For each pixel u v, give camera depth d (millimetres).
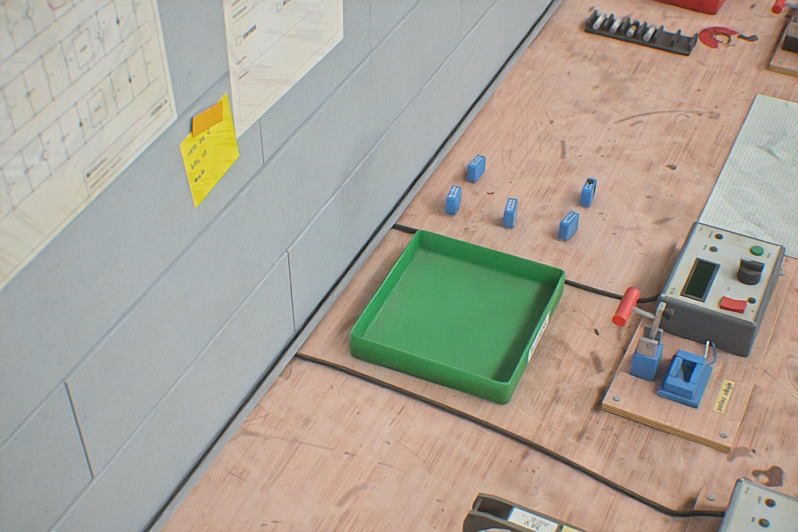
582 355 1317
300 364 1309
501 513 1027
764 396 1271
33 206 834
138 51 894
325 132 1251
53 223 861
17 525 940
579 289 1397
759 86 1717
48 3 784
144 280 1004
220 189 1079
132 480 1093
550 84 1723
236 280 1164
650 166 1575
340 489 1181
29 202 828
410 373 1292
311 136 1223
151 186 971
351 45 1247
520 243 1460
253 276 1196
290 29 1107
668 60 1770
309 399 1271
